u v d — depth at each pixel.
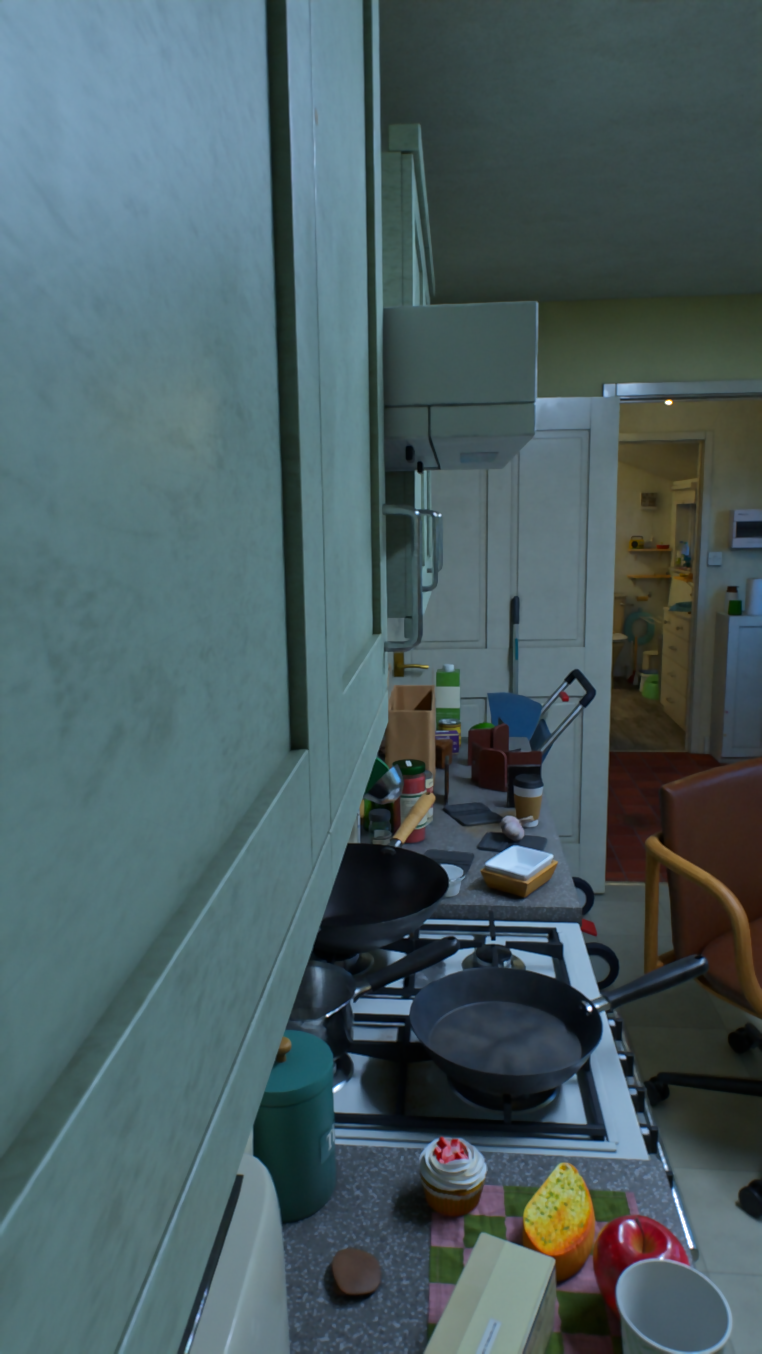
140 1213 0.189
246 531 0.317
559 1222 0.813
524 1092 1.003
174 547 0.236
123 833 0.200
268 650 0.354
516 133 1.892
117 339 0.197
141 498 0.212
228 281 0.292
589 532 3.435
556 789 3.620
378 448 0.769
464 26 1.475
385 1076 1.115
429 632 3.510
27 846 0.155
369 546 0.764
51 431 0.165
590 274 3.016
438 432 0.827
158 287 0.224
